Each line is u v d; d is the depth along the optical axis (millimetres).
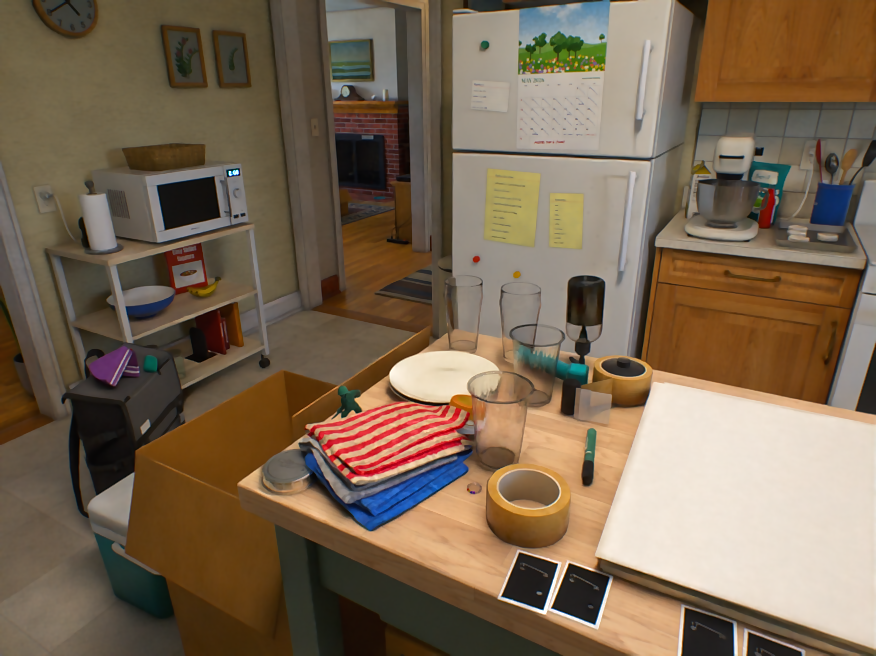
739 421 895
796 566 623
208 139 3163
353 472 750
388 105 7720
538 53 1974
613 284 2113
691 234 2103
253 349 3090
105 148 2686
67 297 2584
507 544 696
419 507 759
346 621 1275
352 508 742
